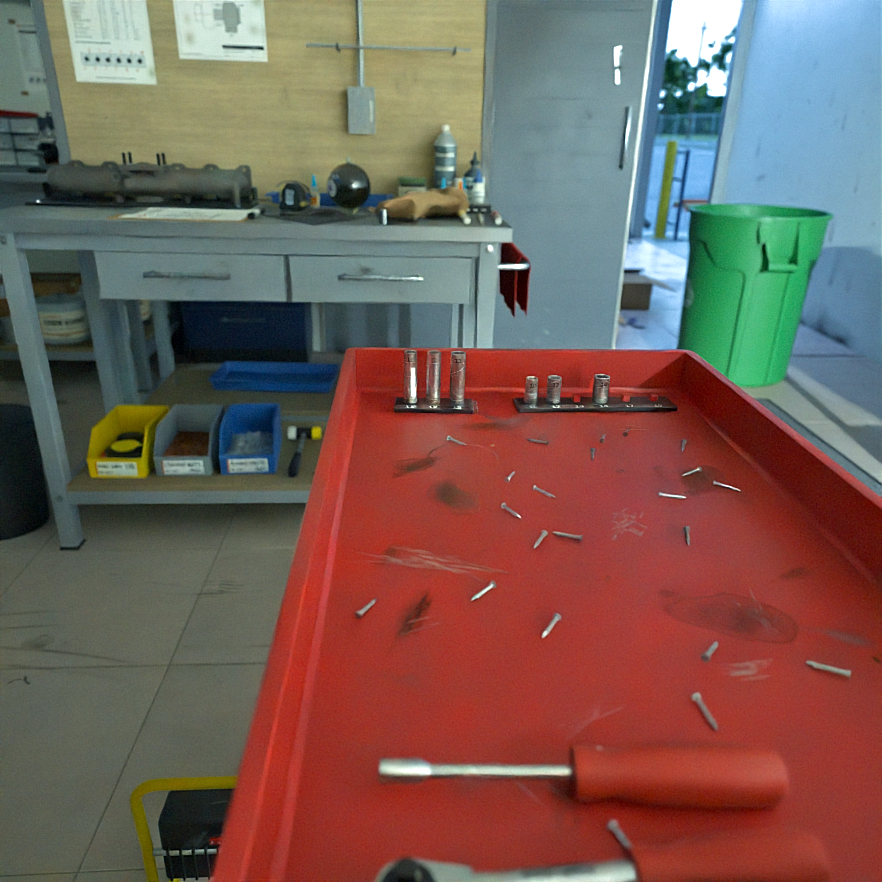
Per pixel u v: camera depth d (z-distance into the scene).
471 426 0.848
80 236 1.756
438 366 0.879
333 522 0.630
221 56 2.069
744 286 3.326
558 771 0.379
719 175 5.798
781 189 4.956
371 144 2.179
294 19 2.043
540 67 3.395
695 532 0.636
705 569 0.583
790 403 3.338
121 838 1.261
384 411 0.886
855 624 0.523
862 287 4.087
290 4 2.028
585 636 0.503
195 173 1.966
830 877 0.326
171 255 1.781
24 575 1.966
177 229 1.727
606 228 3.699
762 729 0.430
